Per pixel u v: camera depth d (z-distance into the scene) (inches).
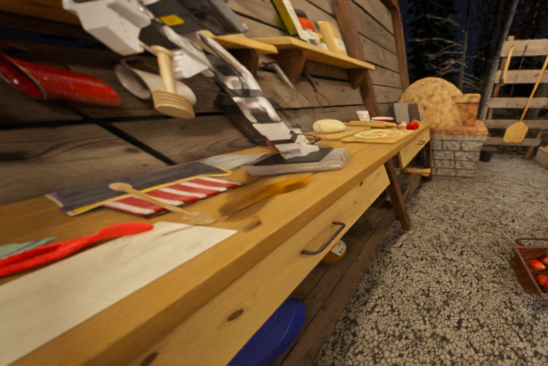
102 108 15.05
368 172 18.98
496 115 278.43
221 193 13.37
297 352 19.36
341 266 29.26
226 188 13.50
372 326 27.76
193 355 7.28
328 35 33.09
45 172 13.29
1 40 11.54
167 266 7.54
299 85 32.32
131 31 5.65
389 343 25.81
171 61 6.83
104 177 15.55
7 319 5.74
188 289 6.68
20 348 5.07
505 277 35.28
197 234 9.32
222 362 8.34
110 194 12.42
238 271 8.17
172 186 13.75
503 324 27.96
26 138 12.56
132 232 9.17
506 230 47.81
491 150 91.45
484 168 90.03
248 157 20.55
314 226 12.87
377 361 24.05
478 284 33.97
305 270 12.61
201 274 7.23
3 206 11.81
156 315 5.96
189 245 8.62
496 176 80.82
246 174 16.73
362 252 31.91
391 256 40.03
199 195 12.33
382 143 27.40
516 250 32.57
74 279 7.01
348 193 16.47
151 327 5.89
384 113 68.19
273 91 28.13
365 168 18.30
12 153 12.23
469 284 33.97
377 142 27.40
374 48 55.02
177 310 6.42
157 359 6.34
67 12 11.60
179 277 7.11
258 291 9.54
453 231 47.48
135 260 7.83
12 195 12.39
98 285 6.78
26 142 12.58
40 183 13.18
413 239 44.84
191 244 8.68
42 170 13.18
